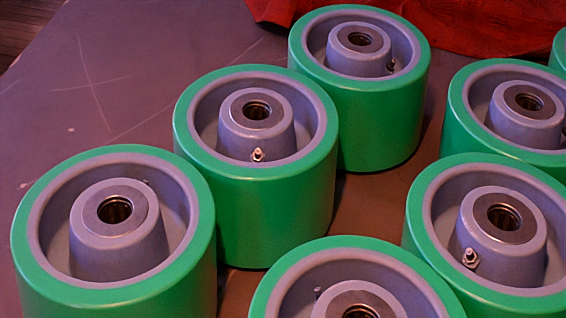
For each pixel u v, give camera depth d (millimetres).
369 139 904
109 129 978
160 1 1260
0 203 858
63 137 959
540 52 1153
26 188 881
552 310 627
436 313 620
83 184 739
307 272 649
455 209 784
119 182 713
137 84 1063
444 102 1071
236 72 883
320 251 663
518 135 834
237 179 737
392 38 1007
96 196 694
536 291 641
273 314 605
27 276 622
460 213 710
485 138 809
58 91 1039
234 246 779
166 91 1053
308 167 756
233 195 748
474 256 684
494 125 857
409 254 667
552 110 848
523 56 1165
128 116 1002
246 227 765
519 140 835
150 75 1083
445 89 1098
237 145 788
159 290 619
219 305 761
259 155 777
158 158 751
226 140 797
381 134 904
